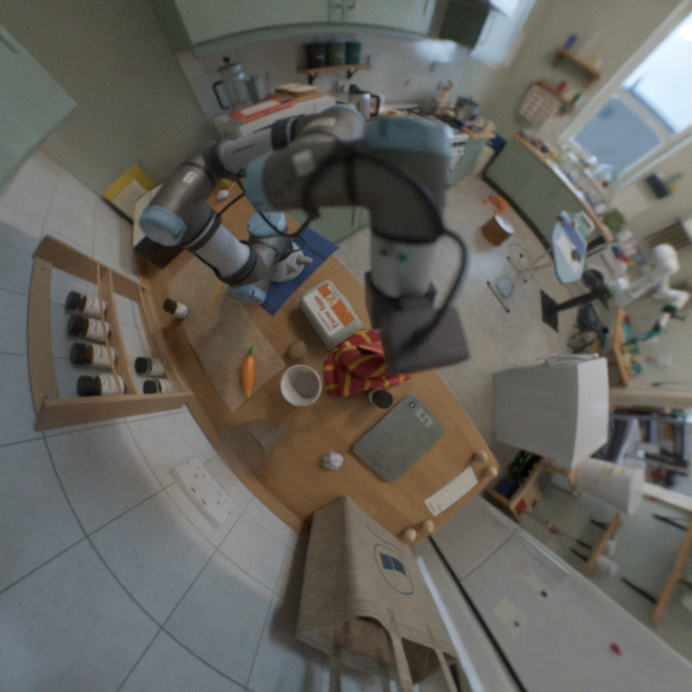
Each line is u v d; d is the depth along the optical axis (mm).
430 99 775
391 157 87
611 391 902
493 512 882
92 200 290
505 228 1398
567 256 717
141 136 296
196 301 551
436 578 691
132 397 226
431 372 548
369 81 576
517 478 1300
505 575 449
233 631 88
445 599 514
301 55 333
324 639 111
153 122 286
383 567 263
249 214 605
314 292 494
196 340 535
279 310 558
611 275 995
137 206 417
